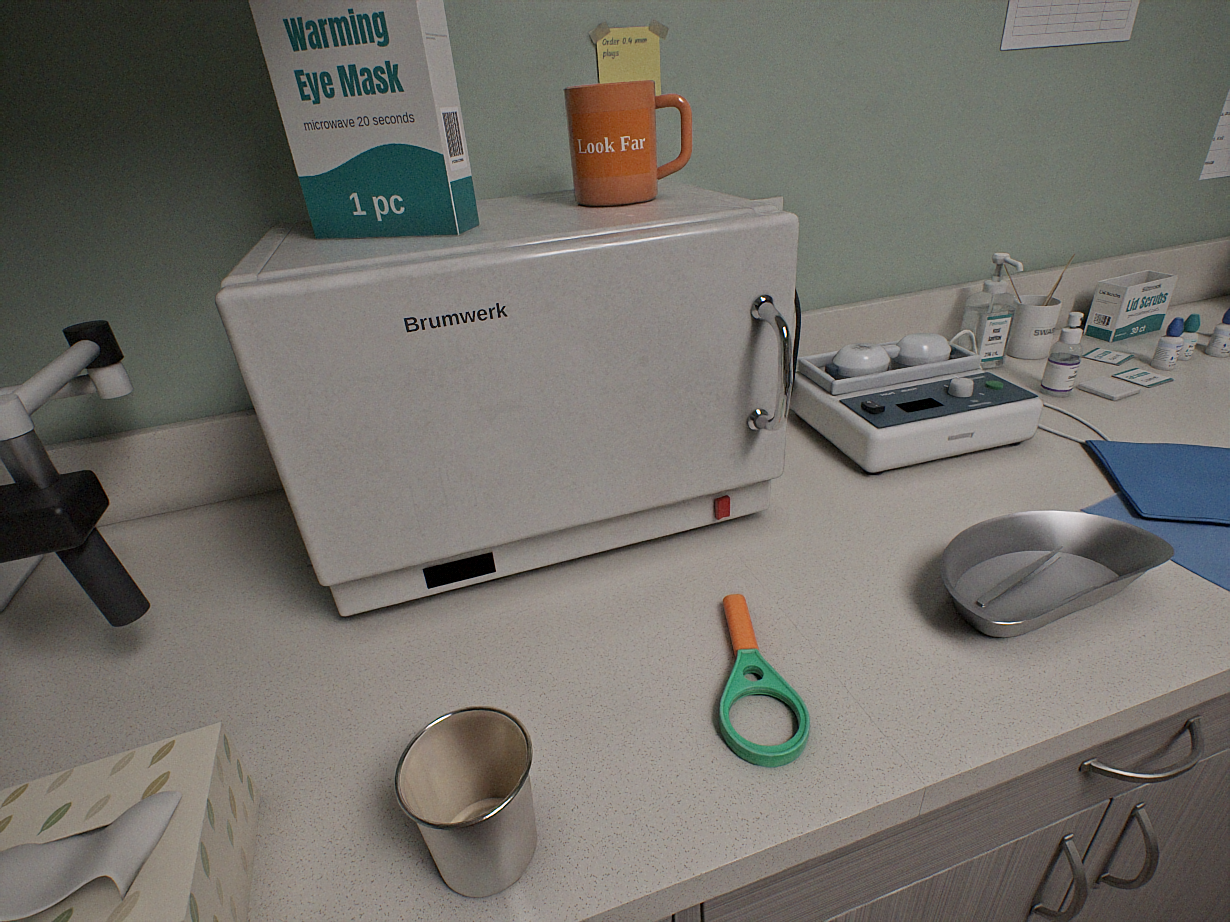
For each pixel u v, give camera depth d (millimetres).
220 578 645
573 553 604
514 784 403
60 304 660
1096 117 936
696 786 418
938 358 789
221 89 623
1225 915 873
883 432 690
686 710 469
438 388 475
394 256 461
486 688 500
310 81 479
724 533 650
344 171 507
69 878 314
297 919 365
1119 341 1007
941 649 501
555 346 489
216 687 520
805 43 768
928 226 931
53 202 622
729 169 807
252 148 651
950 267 974
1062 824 564
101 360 583
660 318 504
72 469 710
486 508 532
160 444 727
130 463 726
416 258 463
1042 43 858
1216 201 1078
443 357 467
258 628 577
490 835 339
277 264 462
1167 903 766
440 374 471
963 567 566
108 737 485
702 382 542
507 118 708
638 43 714
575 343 492
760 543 632
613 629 545
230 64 617
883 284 951
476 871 351
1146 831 591
